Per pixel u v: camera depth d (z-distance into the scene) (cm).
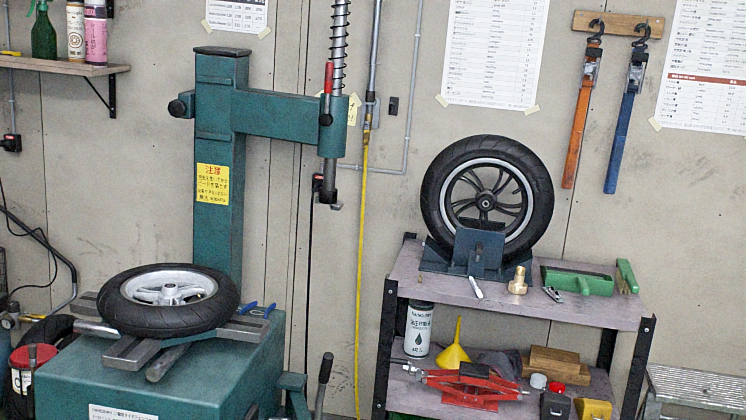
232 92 223.4
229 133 227.4
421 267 214.1
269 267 253.8
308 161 240.7
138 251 261.7
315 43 229.4
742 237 222.8
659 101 215.9
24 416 228.9
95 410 192.4
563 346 243.0
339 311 254.1
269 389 233.9
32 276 272.7
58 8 241.3
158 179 252.3
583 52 216.0
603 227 229.5
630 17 209.5
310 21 227.7
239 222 243.2
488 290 203.0
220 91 224.1
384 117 232.1
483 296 198.5
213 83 223.0
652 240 227.9
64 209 262.2
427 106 228.7
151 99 244.5
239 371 202.4
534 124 224.4
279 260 252.4
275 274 254.2
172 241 258.1
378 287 248.9
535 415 210.2
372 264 246.9
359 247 242.6
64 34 243.5
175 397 187.5
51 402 194.3
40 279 272.4
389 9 222.4
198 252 241.0
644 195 224.5
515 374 232.0
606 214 228.2
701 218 223.4
